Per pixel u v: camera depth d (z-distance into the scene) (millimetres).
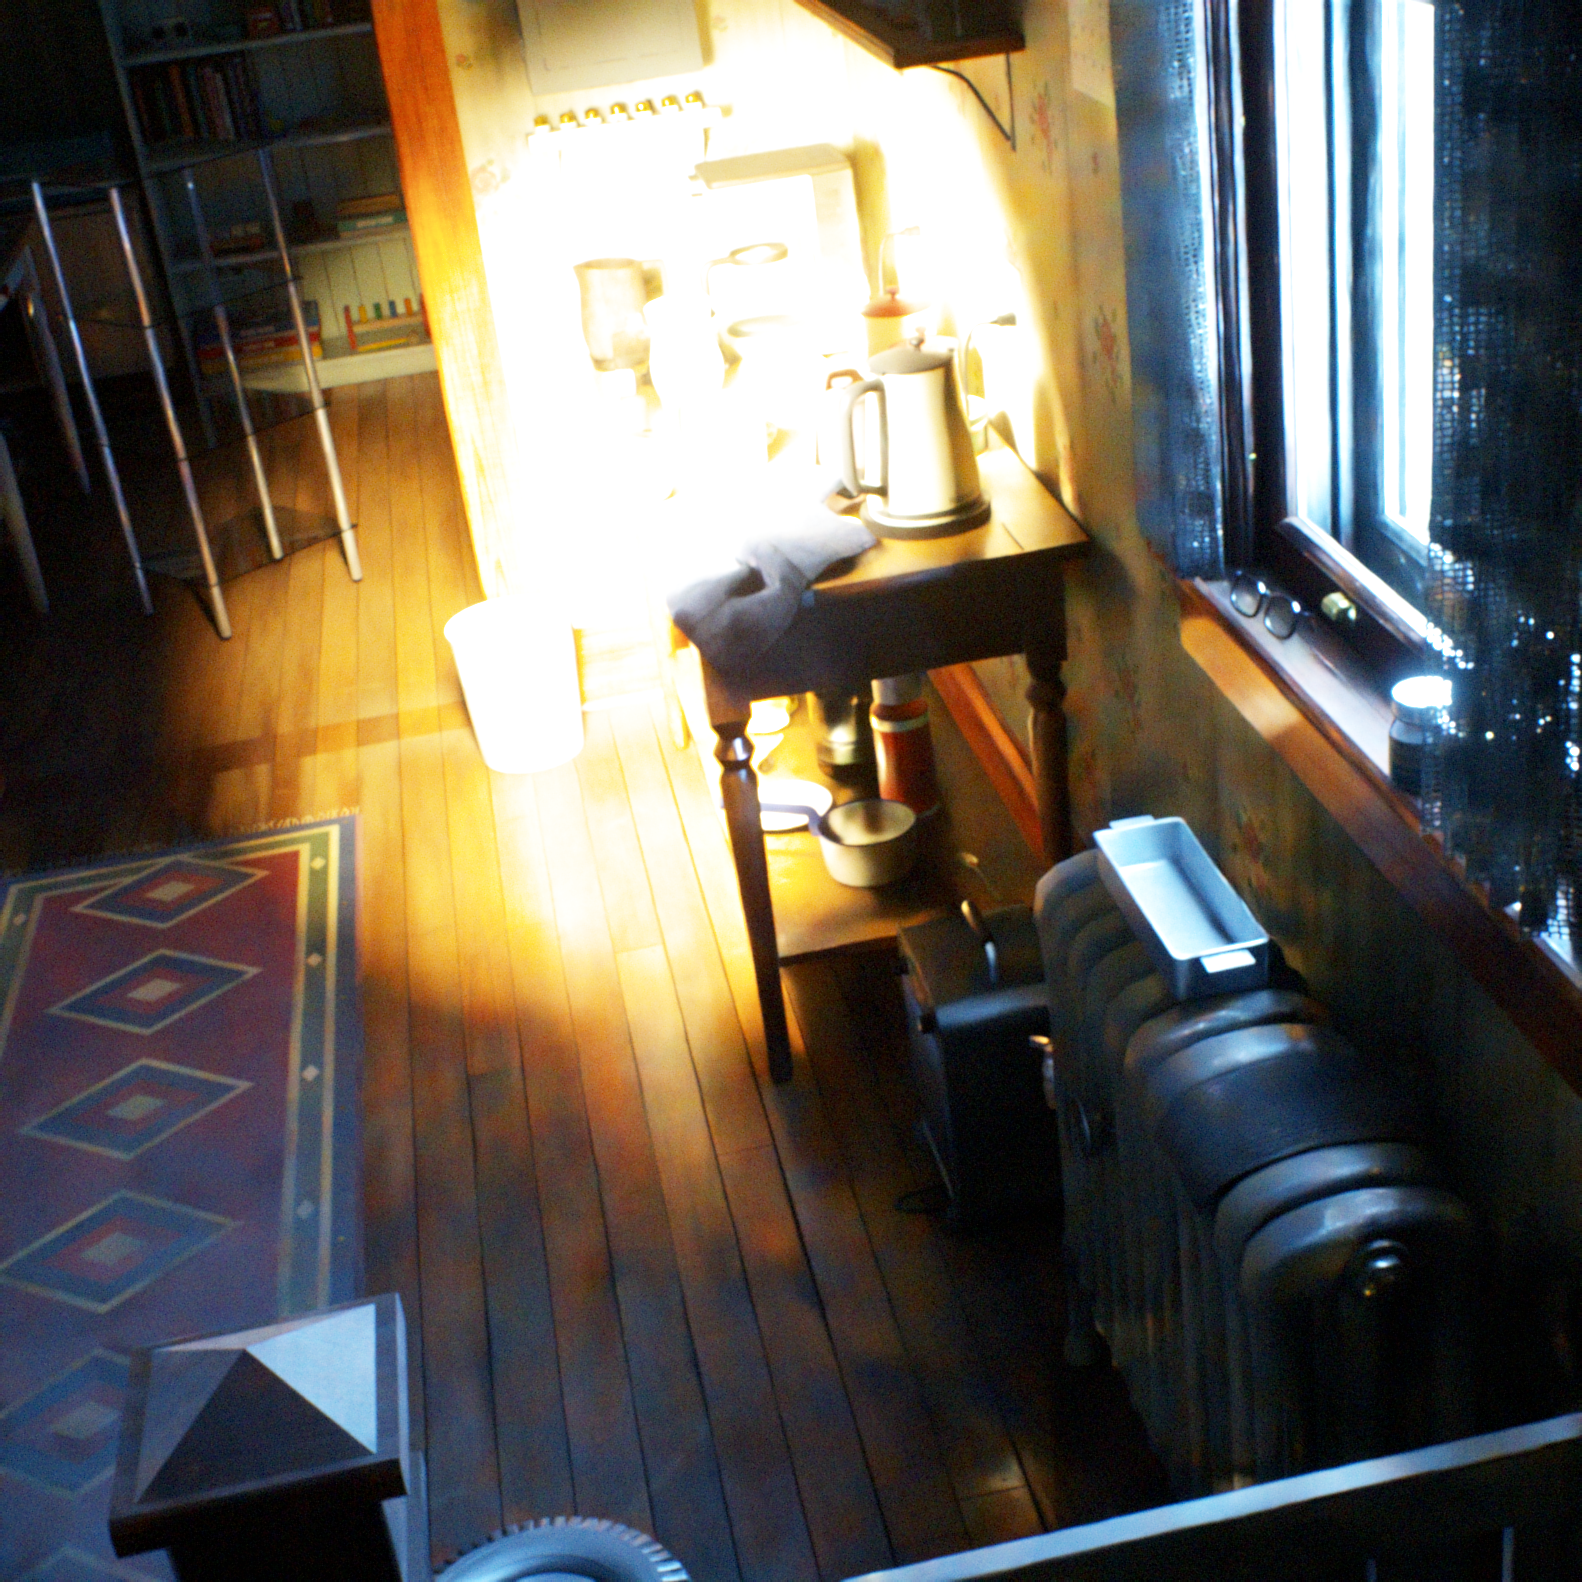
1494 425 1543
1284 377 2284
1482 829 1699
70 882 4090
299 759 4468
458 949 3717
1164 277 2236
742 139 4119
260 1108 3350
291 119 6800
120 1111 3388
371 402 6699
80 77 6690
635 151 4094
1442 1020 2052
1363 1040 2278
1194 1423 2144
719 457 3327
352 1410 1157
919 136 3580
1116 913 2286
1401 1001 2148
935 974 2833
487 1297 2902
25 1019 3667
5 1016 3684
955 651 3006
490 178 4068
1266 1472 1918
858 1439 2595
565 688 4261
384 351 6876
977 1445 2563
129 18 6602
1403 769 1912
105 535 5873
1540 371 1478
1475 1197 2053
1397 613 2104
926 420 2939
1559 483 1472
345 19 6621
